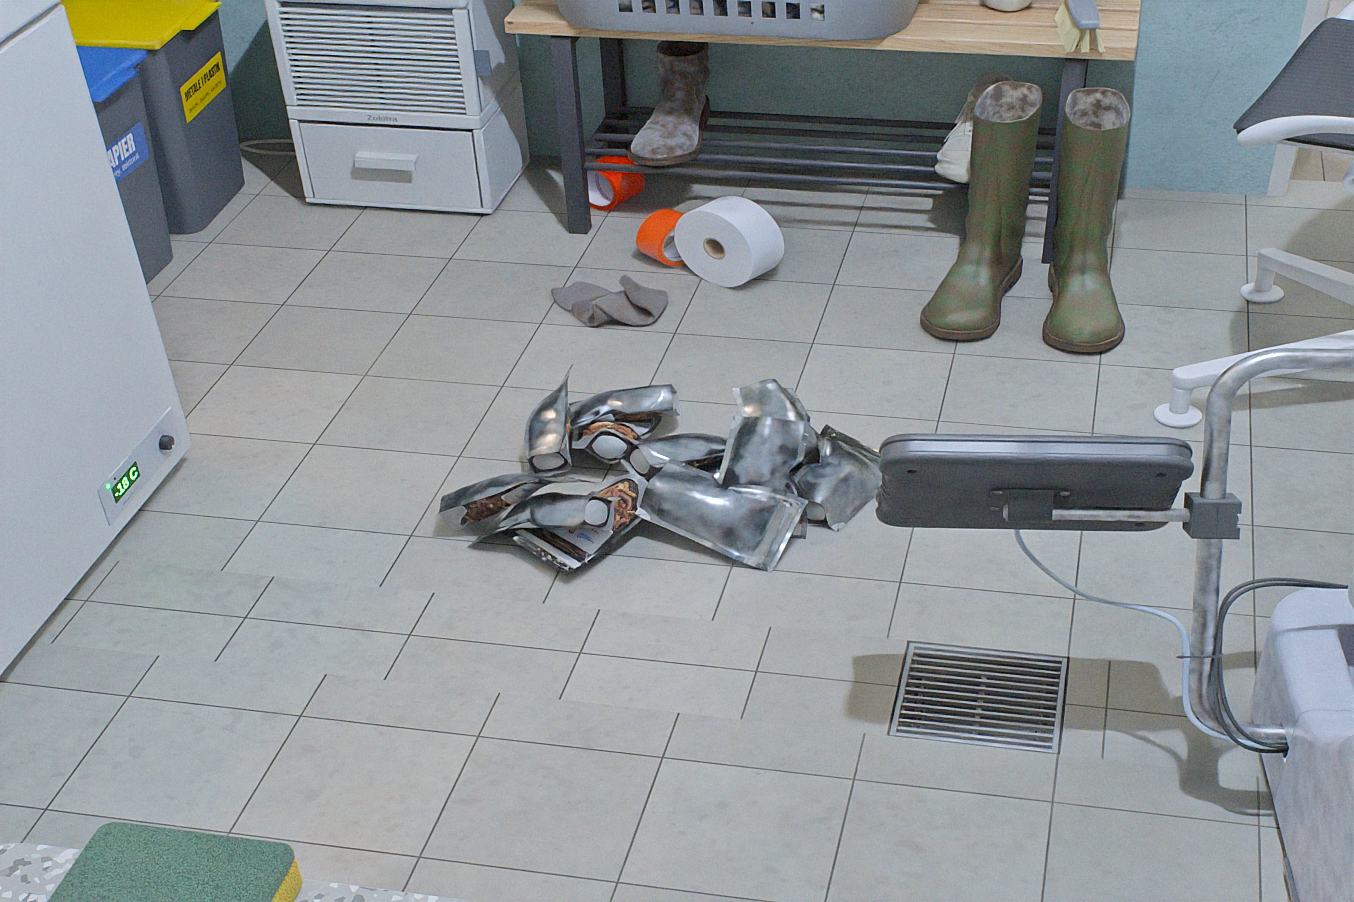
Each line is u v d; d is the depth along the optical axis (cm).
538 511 234.1
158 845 89.3
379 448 260.7
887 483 188.3
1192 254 301.8
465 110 305.9
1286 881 188.4
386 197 321.1
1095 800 198.8
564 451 249.0
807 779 202.8
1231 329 281.3
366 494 251.3
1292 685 188.8
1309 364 182.6
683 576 233.9
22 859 92.8
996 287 284.7
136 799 203.3
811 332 284.3
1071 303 279.1
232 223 321.9
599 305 284.8
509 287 299.4
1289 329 280.8
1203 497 186.6
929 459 182.3
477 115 305.9
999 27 278.9
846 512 242.7
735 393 249.5
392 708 214.6
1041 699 217.3
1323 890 173.7
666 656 220.9
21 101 204.6
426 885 191.4
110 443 233.6
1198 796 198.8
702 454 243.4
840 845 194.4
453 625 227.1
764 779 203.0
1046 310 287.9
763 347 281.0
